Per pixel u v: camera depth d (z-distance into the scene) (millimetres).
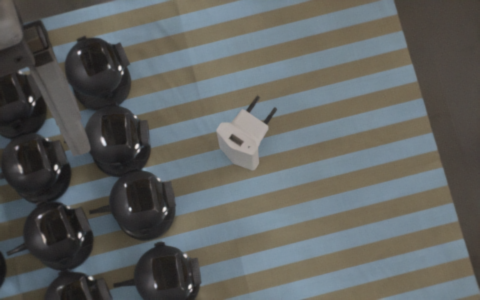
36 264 1101
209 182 1113
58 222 1030
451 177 1108
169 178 1115
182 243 1101
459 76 1131
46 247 1029
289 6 1148
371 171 1110
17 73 1071
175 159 1118
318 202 1105
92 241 1095
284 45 1140
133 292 1092
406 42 1137
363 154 1114
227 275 1093
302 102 1127
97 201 1112
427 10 1145
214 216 1105
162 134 1124
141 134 1060
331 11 1146
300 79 1132
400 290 1085
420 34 1139
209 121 1125
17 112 1064
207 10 1150
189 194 1111
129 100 1132
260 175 1113
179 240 1102
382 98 1125
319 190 1108
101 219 1108
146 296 1026
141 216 1034
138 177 1040
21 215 1111
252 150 1050
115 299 1091
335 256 1094
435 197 1103
